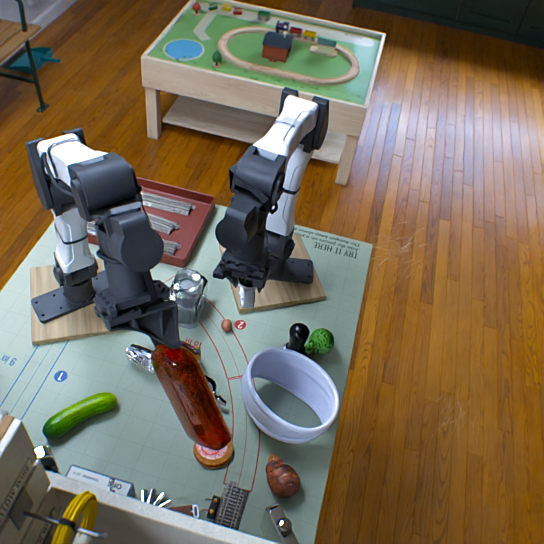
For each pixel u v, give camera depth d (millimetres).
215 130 3068
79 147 850
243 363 1244
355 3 4461
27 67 3403
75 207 1012
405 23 4405
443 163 3239
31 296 1286
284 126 1038
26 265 1364
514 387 2284
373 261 2674
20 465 598
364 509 1905
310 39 3063
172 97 3408
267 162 967
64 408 1134
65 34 3787
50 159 886
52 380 1171
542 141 3499
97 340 1246
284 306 1359
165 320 838
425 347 2375
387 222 2862
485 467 2044
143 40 3827
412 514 1908
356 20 4349
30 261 1374
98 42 3756
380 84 3747
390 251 2728
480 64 4085
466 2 4223
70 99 3296
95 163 763
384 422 2128
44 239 1425
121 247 709
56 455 1069
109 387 1174
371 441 2072
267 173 955
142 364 1184
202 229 1480
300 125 1049
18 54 3563
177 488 1051
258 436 1136
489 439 2120
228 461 1096
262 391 1203
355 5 4500
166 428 1128
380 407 2168
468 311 2527
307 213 2847
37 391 1152
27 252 2504
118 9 4093
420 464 2030
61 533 606
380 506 1917
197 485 1059
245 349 1269
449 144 3370
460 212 2969
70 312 1266
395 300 2529
